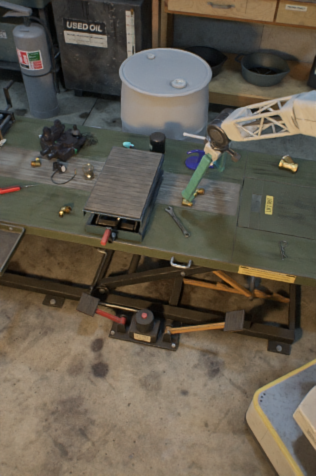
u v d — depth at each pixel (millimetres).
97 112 3269
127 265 2353
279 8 2605
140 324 1946
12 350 2023
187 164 2047
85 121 3192
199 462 1732
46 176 1989
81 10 2872
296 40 3294
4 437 1778
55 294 2186
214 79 3195
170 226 1807
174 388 1923
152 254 1756
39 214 1836
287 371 1984
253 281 2228
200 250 1728
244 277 2318
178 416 1846
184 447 1767
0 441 1767
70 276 2299
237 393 1914
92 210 1678
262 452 1687
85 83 3274
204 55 3336
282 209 1884
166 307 2118
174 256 1735
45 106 3138
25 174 1995
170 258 1750
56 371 1962
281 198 1928
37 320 2127
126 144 2114
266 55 3266
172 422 1829
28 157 2072
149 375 1959
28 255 2384
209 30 3377
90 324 2119
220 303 2211
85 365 1983
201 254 1715
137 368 1979
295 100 1075
